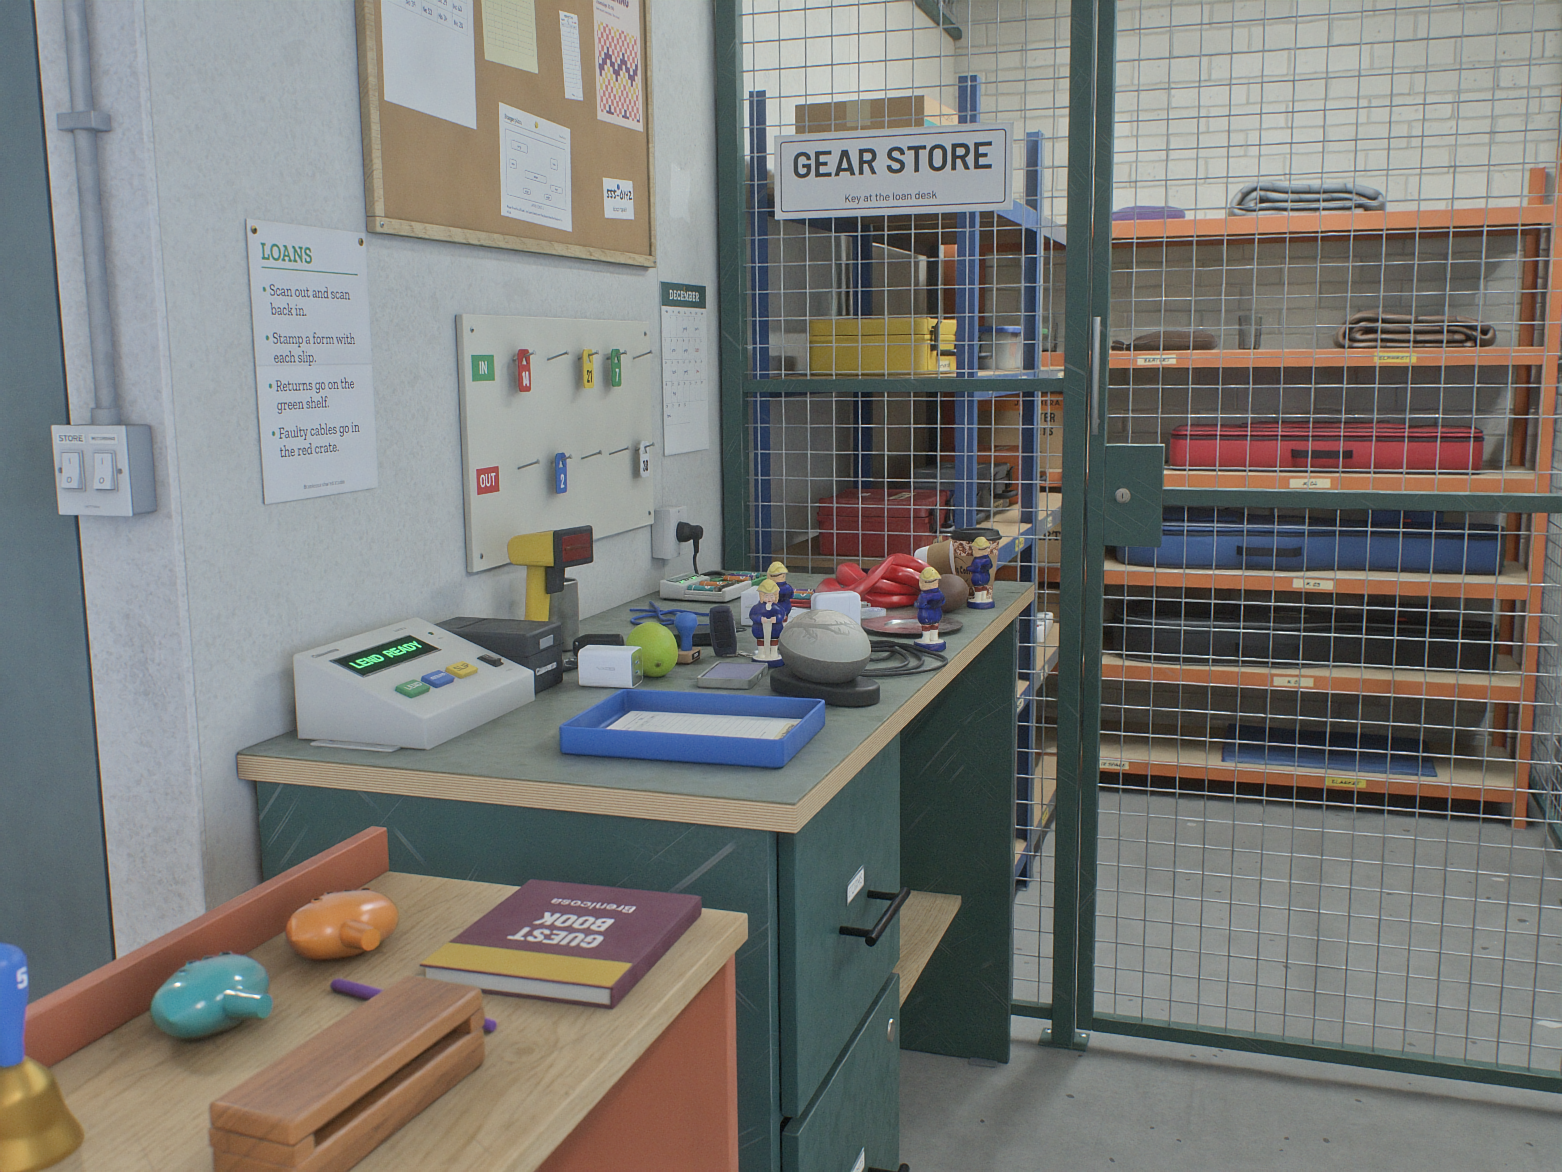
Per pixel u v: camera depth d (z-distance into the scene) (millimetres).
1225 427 4269
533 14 2067
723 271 2782
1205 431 4201
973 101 2690
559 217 2164
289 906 1166
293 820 1546
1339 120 4325
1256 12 4352
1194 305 4532
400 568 1830
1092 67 2516
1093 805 2714
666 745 1484
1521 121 4175
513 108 2025
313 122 1633
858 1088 1649
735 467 2834
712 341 2791
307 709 1582
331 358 1677
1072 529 2645
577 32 2193
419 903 1219
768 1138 1421
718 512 2857
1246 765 4260
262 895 1134
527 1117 874
